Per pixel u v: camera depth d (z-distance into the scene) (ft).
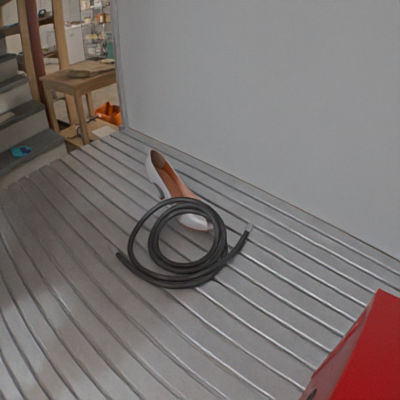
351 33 1.512
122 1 2.703
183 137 3.123
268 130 2.354
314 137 2.093
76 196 2.644
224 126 2.660
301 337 1.627
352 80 1.677
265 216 2.439
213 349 1.553
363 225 2.121
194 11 2.215
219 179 2.845
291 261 2.057
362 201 2.041
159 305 1.787
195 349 1.553
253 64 2.135
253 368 1.452
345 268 1.981
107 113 8.815
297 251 2.160
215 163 2.978
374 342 0.731
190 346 1.568
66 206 2.530
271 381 1.383
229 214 2.454
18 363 1.358
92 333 1.599
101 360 1.464
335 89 1.794
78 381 1.340
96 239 2.223
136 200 2.597
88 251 2.123
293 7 1.672
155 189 2.720
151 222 2.380
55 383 1.305
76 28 17.053
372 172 1.882
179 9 2.301
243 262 2.062
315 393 0.921
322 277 1.932
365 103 1.691
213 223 2.142
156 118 3.285
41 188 2.749
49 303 1.738
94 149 3.335
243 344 1.575
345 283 1.878
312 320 1.715
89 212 2.470
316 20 1.621
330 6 1.502
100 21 15.731
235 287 1.897
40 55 6.079
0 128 5.430
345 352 0.878
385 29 1.345
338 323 1.639
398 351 0.691
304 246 2.166
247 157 2.651
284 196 2.566
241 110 2.441
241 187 2.740
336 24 1.546
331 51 1.673
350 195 2.096
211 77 2.477
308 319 1.683
